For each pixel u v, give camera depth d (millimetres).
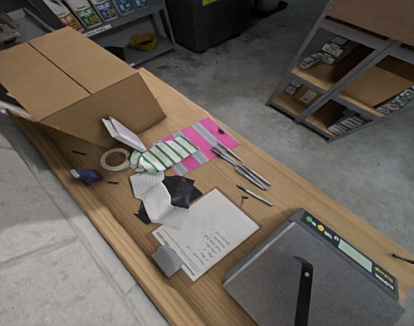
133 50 1897
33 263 234
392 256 410
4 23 612
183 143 549
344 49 1060
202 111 610
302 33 2132
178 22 1736
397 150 1424
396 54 735
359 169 1361
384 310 320
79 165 530
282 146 1464
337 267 351
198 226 444
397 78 828
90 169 497
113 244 366
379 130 1510
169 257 408
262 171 509
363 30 759
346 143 1462
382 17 671
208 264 408
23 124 522
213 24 1736
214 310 375
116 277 314
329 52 1131
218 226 443
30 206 307
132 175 513
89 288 261
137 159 510
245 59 1949
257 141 1490
